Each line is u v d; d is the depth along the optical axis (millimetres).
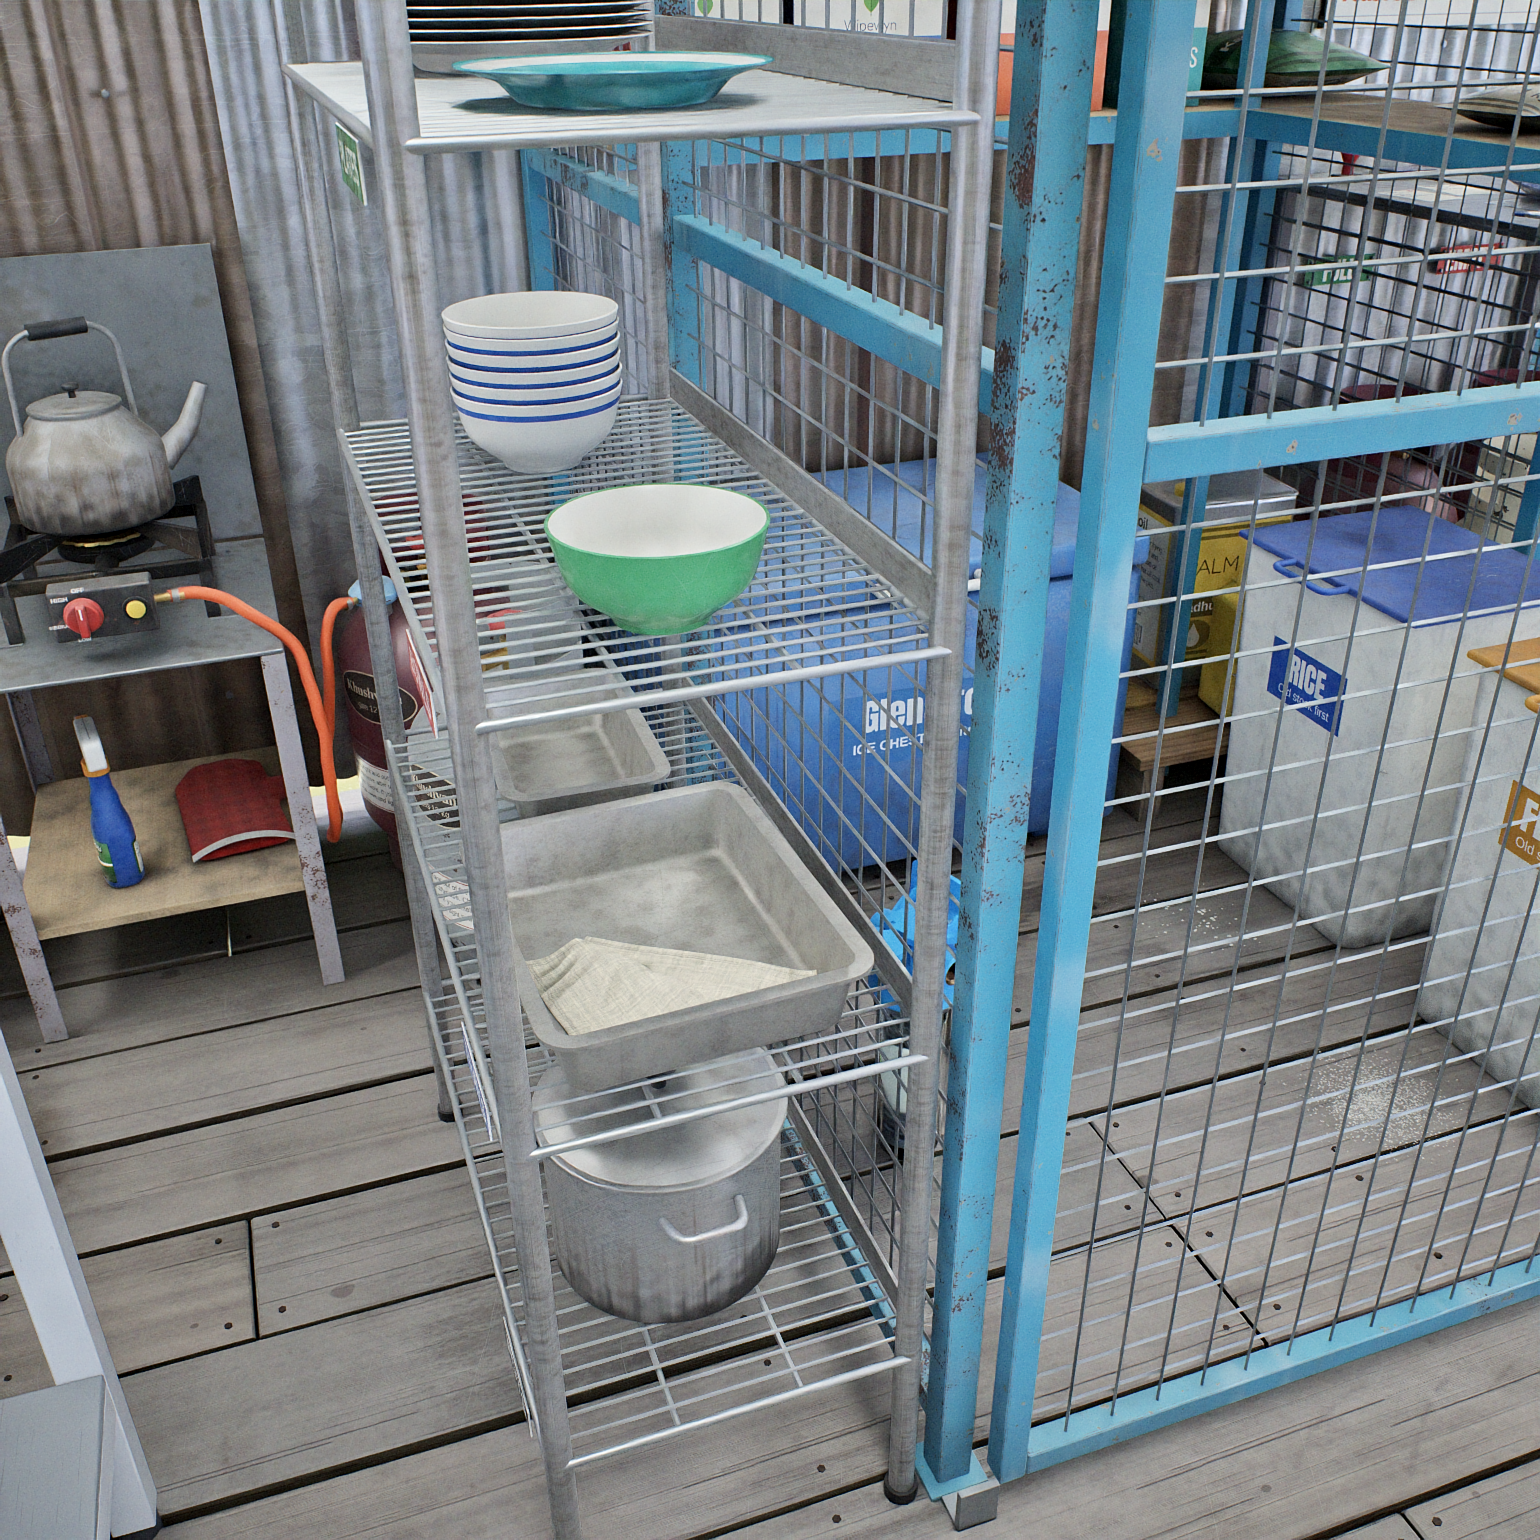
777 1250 1404
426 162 2121
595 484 1270
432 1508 1393
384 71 700
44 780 2275
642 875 1350
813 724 2146
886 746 1246
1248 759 2264
